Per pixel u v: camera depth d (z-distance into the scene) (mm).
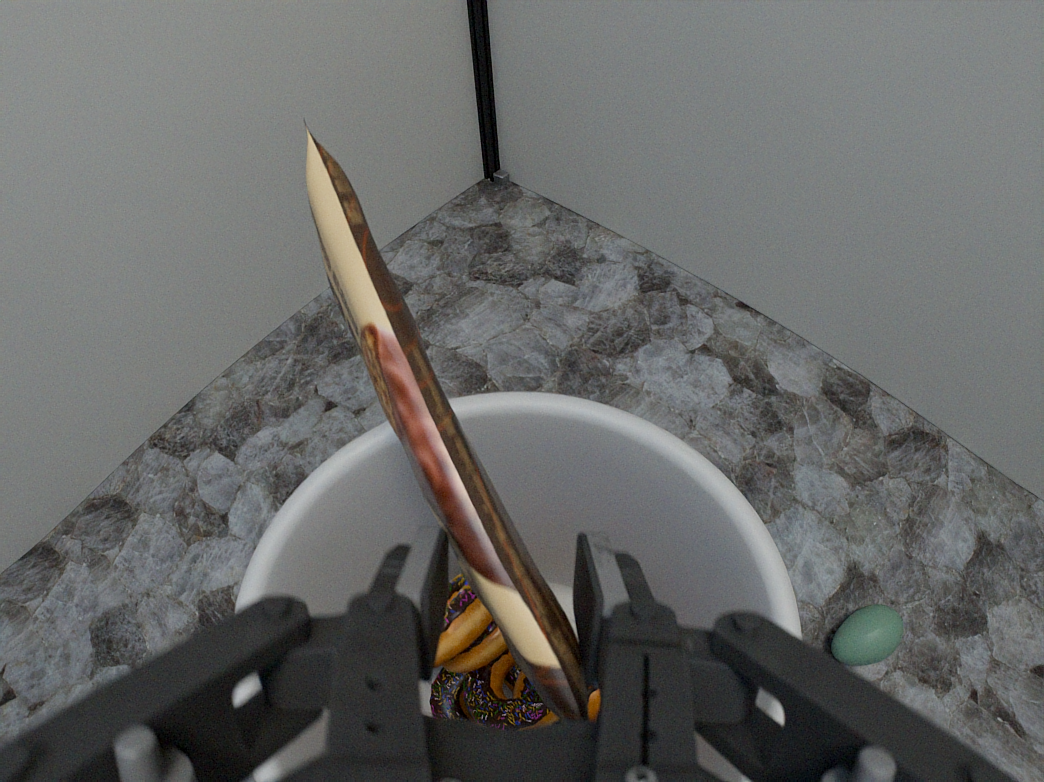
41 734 56
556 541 470
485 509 128
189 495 618
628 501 379
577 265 804
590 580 118
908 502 576
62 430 546
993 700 441
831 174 539
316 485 319
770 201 620
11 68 355
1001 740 422
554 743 69
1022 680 449
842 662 464
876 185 507
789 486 601
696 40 540
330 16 551
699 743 307
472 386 694
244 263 662
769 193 614
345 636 89
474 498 128
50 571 554
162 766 58
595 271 796
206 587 553
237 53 495
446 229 860
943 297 523
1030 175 384
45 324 475
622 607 104
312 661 92
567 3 610
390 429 338
